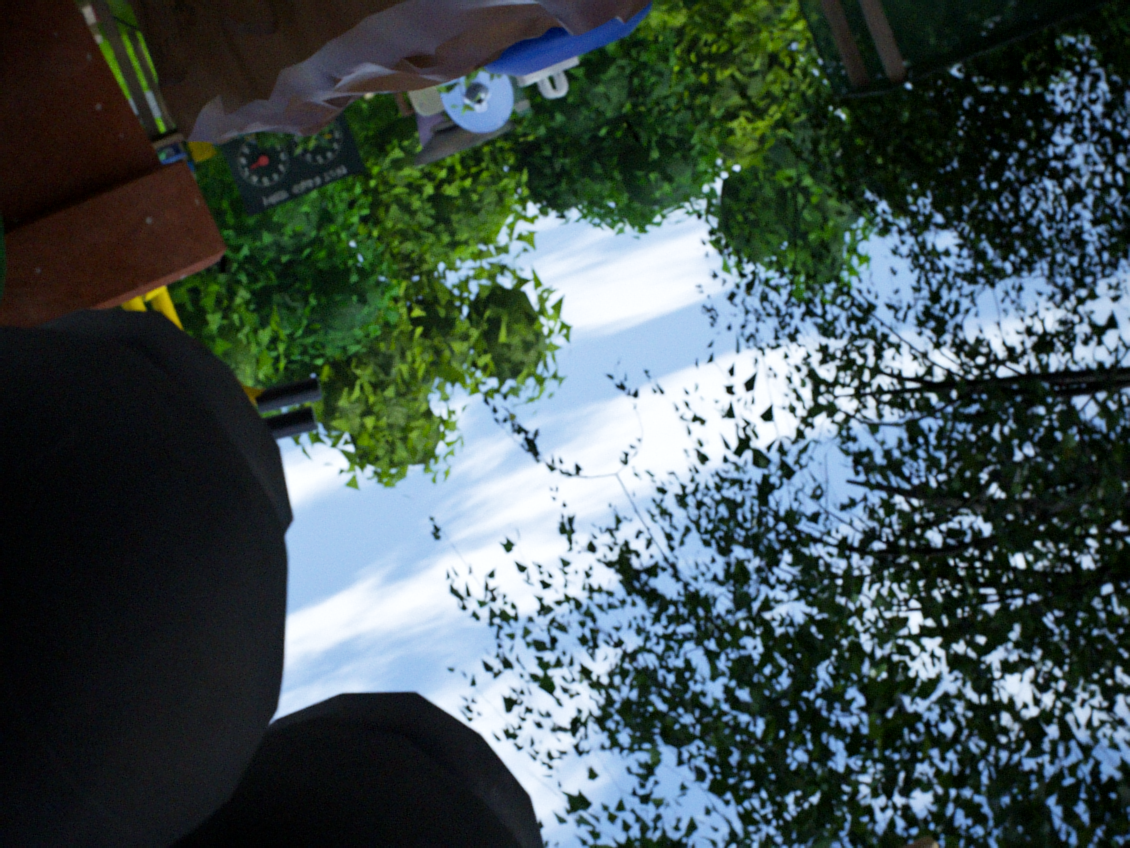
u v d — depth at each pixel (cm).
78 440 5.0
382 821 6.1
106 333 5.6
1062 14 772.5
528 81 753.9
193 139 25.7
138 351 5.5
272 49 22.8
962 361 1264.2
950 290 1523.0
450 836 6.1
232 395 5.7
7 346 5.3
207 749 5.2
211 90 24.5
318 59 22.0
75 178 49.8
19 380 5.1
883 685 1014.5
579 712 1095.5
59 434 5.0
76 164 49.8
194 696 5.1
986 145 1276.8
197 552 5.1
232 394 5.7
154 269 49.8
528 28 20.7
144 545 5.0
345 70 22.0
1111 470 776.5
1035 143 1189.1
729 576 1255.6
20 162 49.6
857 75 801.6
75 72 50.0
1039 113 1227.3
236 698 5.2
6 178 49.6
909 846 129.4
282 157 1001.9
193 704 5.1
